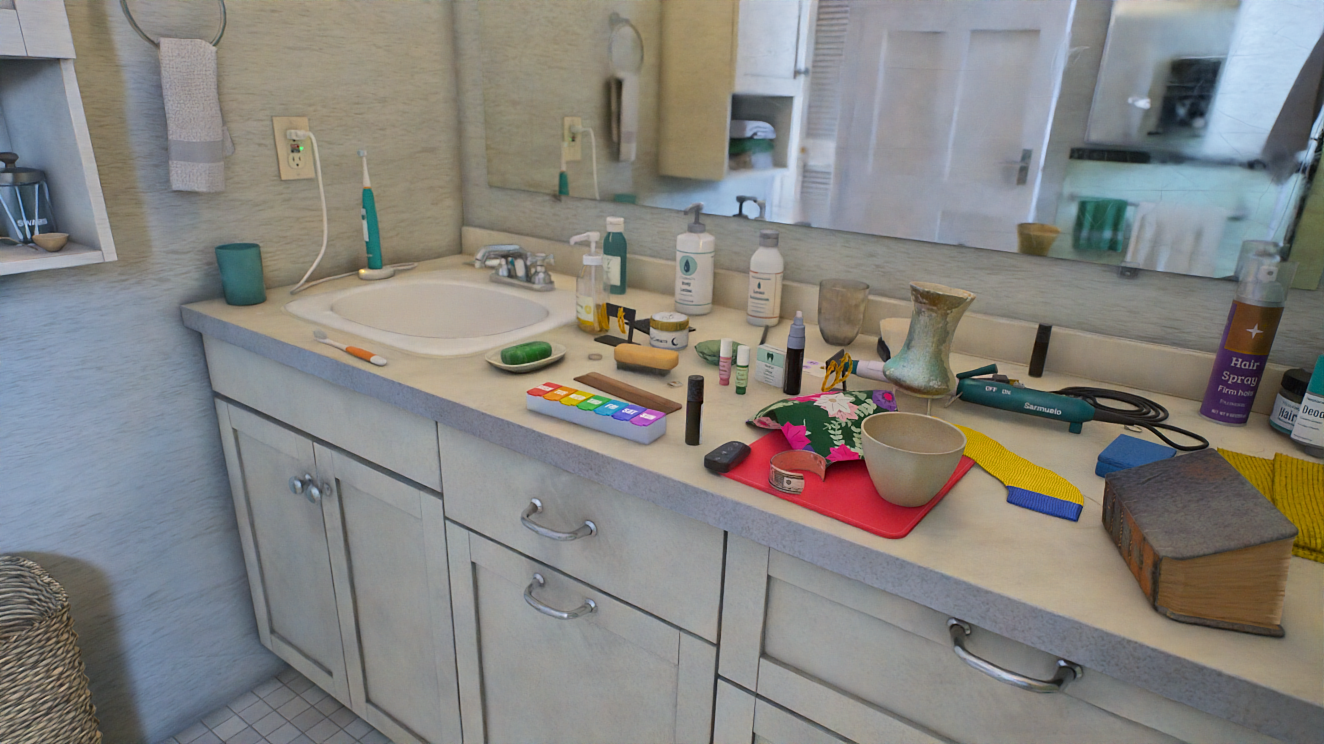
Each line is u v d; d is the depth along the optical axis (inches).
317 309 51.77
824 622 30.39
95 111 46.67
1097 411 36.41
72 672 42.67
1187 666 21.91
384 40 61.49
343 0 57.96
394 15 61.73
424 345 45.25
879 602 28.32
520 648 42.98
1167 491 25.75
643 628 36.17
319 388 47.10
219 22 51.25
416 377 41.23
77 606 52.00
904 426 31.08
